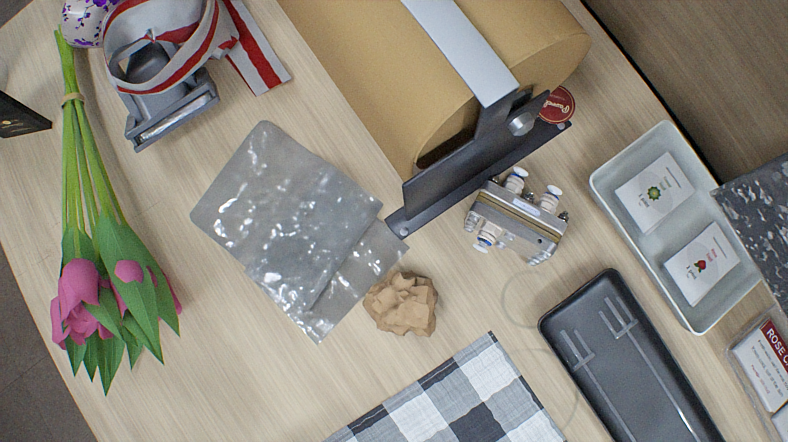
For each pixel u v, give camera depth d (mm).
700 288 590
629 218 617
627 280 613
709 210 619
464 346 605
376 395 597
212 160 638
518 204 549
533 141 635
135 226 627
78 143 592
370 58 464
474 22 421
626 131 639
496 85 403
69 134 581
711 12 478
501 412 592
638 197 605
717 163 616
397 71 449
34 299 614
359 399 597
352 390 598
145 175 636
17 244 625
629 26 616
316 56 622
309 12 511
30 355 1504
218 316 611
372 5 445
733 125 549
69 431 1469
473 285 614
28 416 1474
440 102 435
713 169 630
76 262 491
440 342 606
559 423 591
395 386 599
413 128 462
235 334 608
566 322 603
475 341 604
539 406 593
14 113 580
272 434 591
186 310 612
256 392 598
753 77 478
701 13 492
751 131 526
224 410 595
